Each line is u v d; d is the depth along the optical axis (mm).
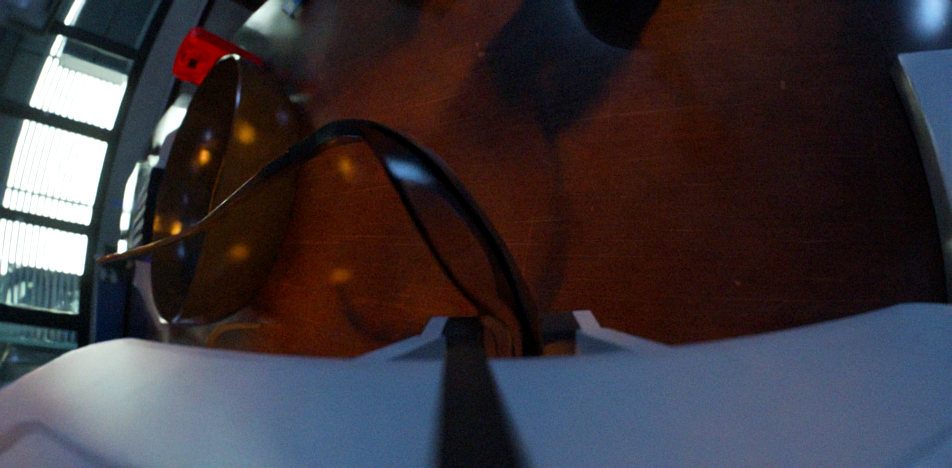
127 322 1035
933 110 79
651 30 184
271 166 140
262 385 50
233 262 308
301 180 362
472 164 241
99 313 968
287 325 337
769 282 136
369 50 336
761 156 145
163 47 2030
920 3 84
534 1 234
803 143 133
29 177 1875
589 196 193
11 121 1649
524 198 215
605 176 190
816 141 129
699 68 166
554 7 224
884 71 105
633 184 180
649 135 179
